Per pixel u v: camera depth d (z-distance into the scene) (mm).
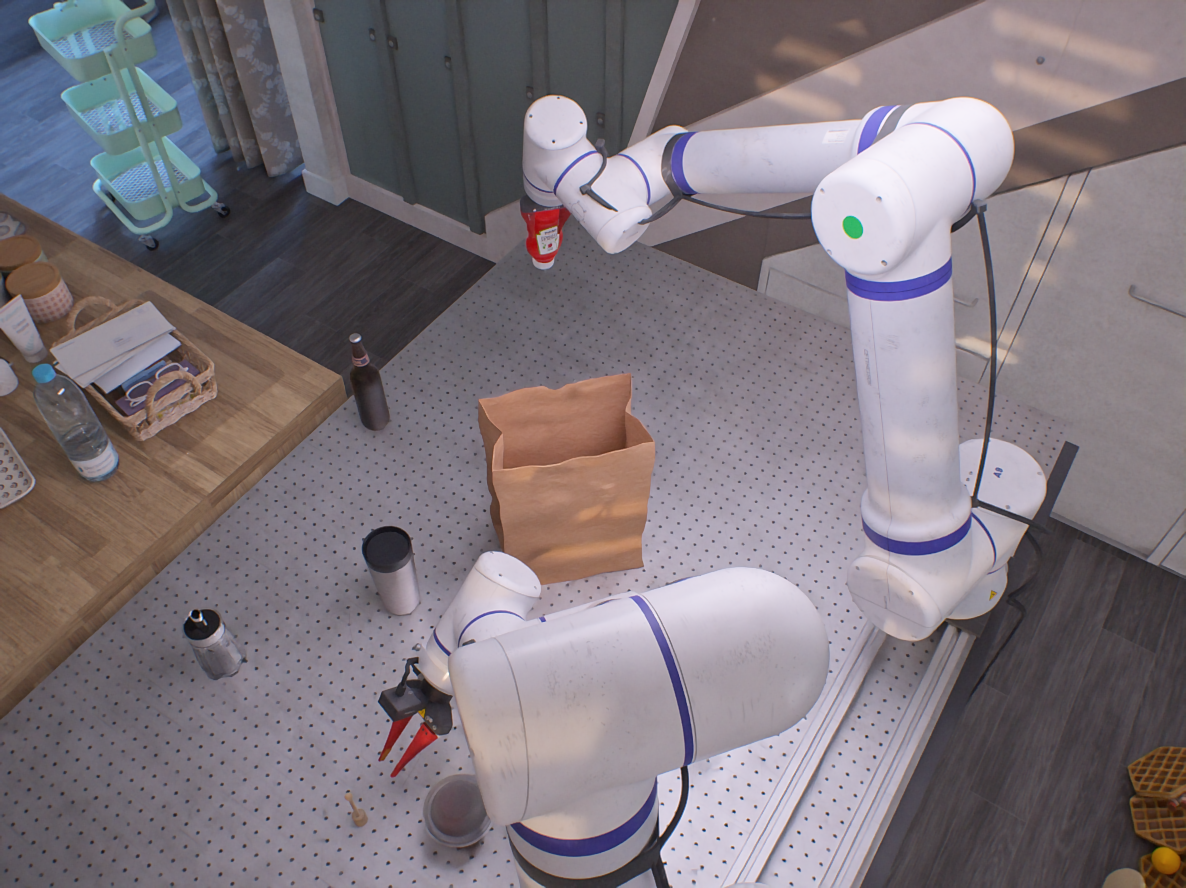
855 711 1653
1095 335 2506
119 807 1535
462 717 684
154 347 2018
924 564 1435
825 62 2461
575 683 690
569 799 705
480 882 1475
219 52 3621
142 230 3634
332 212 3874
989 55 2192
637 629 717
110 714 1632
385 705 1376
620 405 1700
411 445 2001
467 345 2180
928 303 1206
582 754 685
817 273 2880
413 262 3692
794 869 1492
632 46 2730
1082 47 2072
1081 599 2816
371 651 1712
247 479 1971
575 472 1557
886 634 1700
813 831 1528
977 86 2254
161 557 1854
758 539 1868
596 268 2345
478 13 2956
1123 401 2587
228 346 2138
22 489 1883
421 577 1807
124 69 3620
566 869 781
